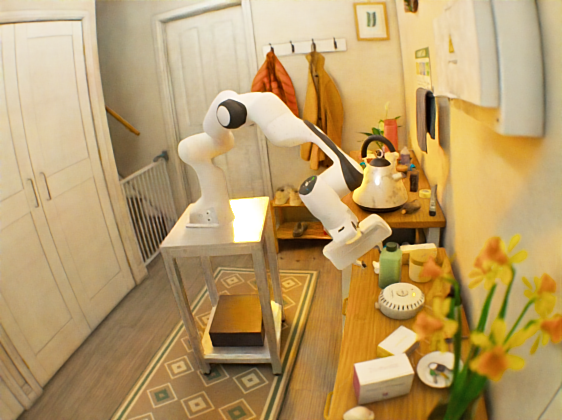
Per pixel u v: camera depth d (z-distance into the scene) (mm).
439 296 896
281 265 2624
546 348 362
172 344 1872
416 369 671
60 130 1763
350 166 989
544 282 364
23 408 1235
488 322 657
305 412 1372
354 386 648
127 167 3190
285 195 2710
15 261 1420
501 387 503
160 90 2795
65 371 1604
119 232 2342
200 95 2823
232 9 2475
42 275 1611
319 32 2356
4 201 1358
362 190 1338
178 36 2662
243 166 2981
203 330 1984
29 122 1505
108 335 1951
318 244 2866
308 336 1869
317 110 2405
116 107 2971
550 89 363
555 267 375
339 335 1843
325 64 2443
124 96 2909
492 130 656
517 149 524
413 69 1807
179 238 1408
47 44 1544
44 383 1456
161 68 2715
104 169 2174
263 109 1057
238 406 1430
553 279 378
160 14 2524
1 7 1112
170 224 3107
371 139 1323
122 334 1964
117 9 2587
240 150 2933
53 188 1724
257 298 1841
